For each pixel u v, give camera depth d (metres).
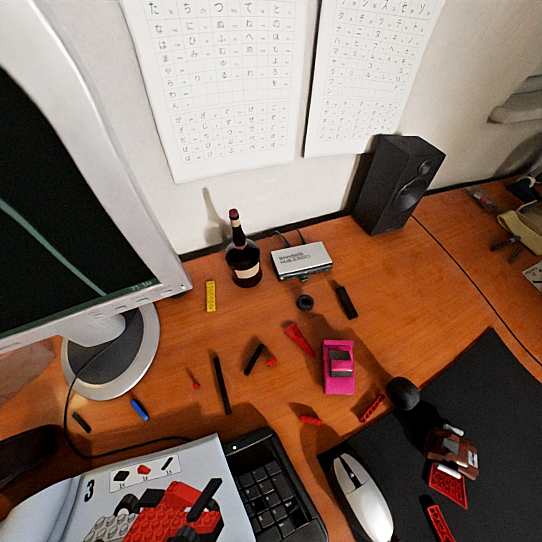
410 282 0.406
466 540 0.185
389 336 0.345
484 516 0.194
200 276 0.418
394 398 0.282
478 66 0.312
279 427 0.272
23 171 0.090
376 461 0.235
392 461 0.233
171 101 0.226
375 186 0.409
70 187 0.112
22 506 0.170
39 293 0.159
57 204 0.115
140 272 0.201
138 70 0.189
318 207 0.510
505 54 0.313
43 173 0.096
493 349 0.312
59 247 0.139
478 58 0.299
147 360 0.313
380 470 0.227
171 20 0.158
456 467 0.207
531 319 0.343
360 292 0.395
